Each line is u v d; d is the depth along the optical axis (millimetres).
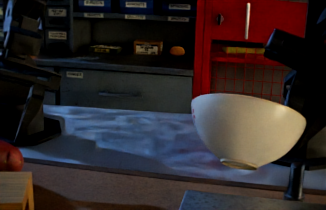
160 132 1149
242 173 927
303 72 522
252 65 2229
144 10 2033
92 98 1990
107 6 2052
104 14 2056
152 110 1951
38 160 805
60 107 1326
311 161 971
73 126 1170
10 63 706
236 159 505
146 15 2021
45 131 1099
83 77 1973
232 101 481
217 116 491
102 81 1962
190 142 1088
